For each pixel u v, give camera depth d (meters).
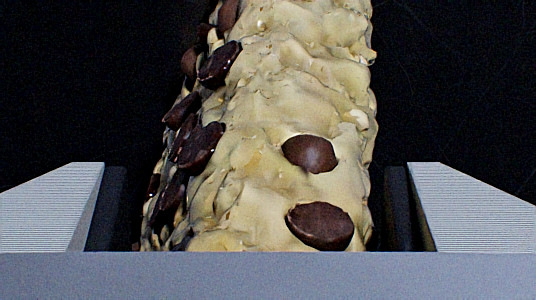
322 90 0.117
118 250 0.103
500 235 0.091
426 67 0.163
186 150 0.112
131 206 0.182
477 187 0.101
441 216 0.095
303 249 0.098
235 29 0.126
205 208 0.104
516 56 0.161
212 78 0.119
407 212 0.101
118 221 0.103
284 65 0.119
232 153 0.106
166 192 0.119
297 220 0.100
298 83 0.116
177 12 0.161
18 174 0.180
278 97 0.114
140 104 0.171
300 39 0.124
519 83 0.163
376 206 0.179
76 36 0.164
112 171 0.107
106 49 0.165
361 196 0.107
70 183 0.103
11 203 0.098
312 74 0.120
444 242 0.090
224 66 0.119
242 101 0.113
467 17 0.158
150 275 0.050
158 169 0.155
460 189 0.101
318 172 0.107
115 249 0.101
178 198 0.115
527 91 0.164
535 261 0.051
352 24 0.129
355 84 0.121
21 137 0.176
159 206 0.126
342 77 0.121
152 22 0.162
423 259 0.051
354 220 0.104
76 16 0.163
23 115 0.174
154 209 0.129
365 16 0.134
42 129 0.175
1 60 0.168
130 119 0.172
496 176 0.173
